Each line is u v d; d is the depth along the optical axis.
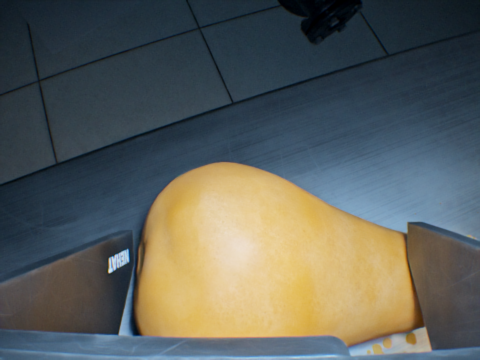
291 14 1.183
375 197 0.181
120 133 1.040
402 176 0.185
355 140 0.190
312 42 1.106
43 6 1.181
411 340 0.160
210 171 0.123
